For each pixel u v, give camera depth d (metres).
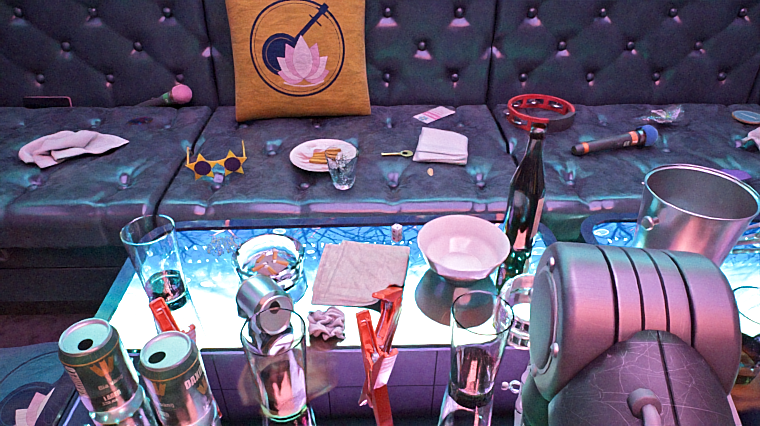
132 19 1.590
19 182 1.300
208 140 1.484
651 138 1.427
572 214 1.229
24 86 1.686
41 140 1.381
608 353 0.244
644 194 0.838
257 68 1.507
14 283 1.364
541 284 0.292
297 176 1.338
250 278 0.762
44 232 1.208
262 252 0.883
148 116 1.613
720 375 0.244
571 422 0.242
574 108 1.681
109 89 1.706
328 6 1.483
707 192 0.877
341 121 1.588
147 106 1.670
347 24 1.505
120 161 1.372
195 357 0.593
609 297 0.251
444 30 1.636
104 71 1.679
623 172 1.341
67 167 1.343
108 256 1.321
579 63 1.700
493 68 1.704
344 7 1.496
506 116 1.618
